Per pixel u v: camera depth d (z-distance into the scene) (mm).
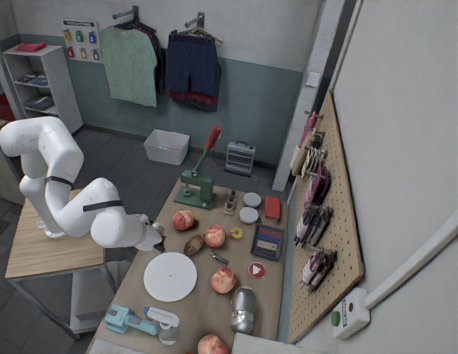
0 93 3025
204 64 2009
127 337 793
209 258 1050
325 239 567
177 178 2616
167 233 1118
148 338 801
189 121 2715
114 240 497
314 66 1789
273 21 1946
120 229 503
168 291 924
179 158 2679
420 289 252
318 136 830
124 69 2230
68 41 2374
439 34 304
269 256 1061
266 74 2228
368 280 369
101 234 498
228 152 2631
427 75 324
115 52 2144
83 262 968
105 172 2572
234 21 2005
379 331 302
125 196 2367
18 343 1340
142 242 629
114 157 2757
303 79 1902
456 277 206
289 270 950
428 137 301
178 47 1959
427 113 312
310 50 1923
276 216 1210
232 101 2462
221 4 1942
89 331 1394
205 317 875
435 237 236
